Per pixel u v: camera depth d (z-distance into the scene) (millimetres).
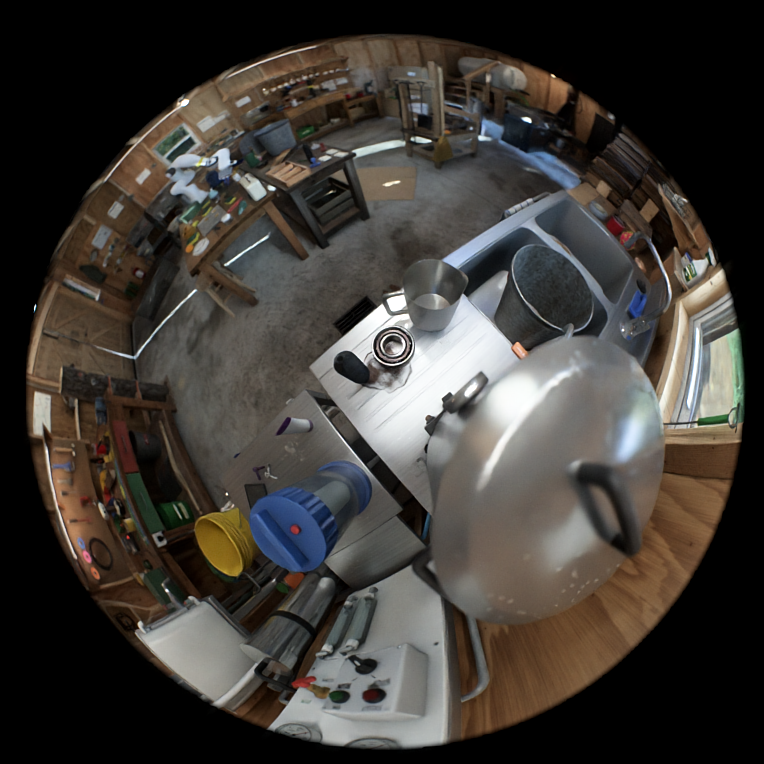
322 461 604
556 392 143
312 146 1014
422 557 207
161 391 1678
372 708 62
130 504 736
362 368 505
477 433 156
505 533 134
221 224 1004
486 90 1095
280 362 1635
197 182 1467
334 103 1668
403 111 1081
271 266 1762
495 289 894
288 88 757
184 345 1830
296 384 1599
